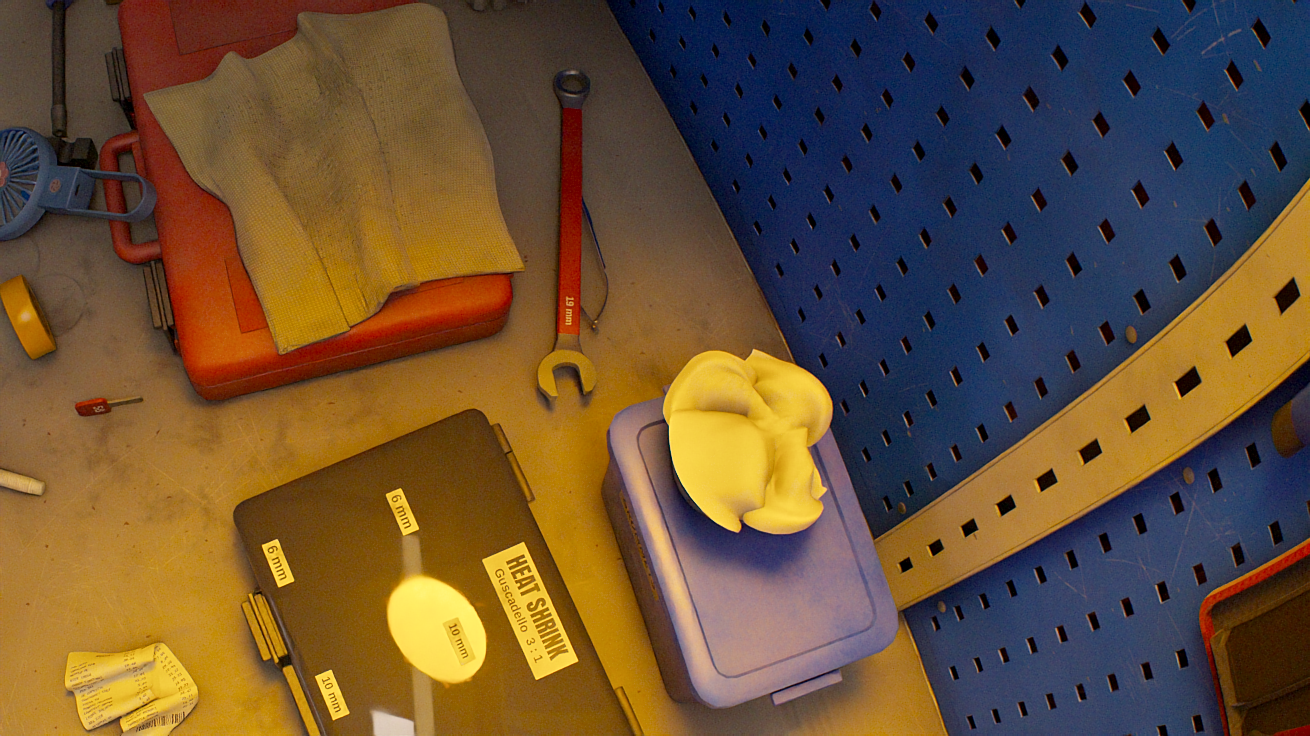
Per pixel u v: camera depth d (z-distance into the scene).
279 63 0.855
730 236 0.876
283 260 0.788
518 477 0.778
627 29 0.924
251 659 0.792
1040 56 0.447
